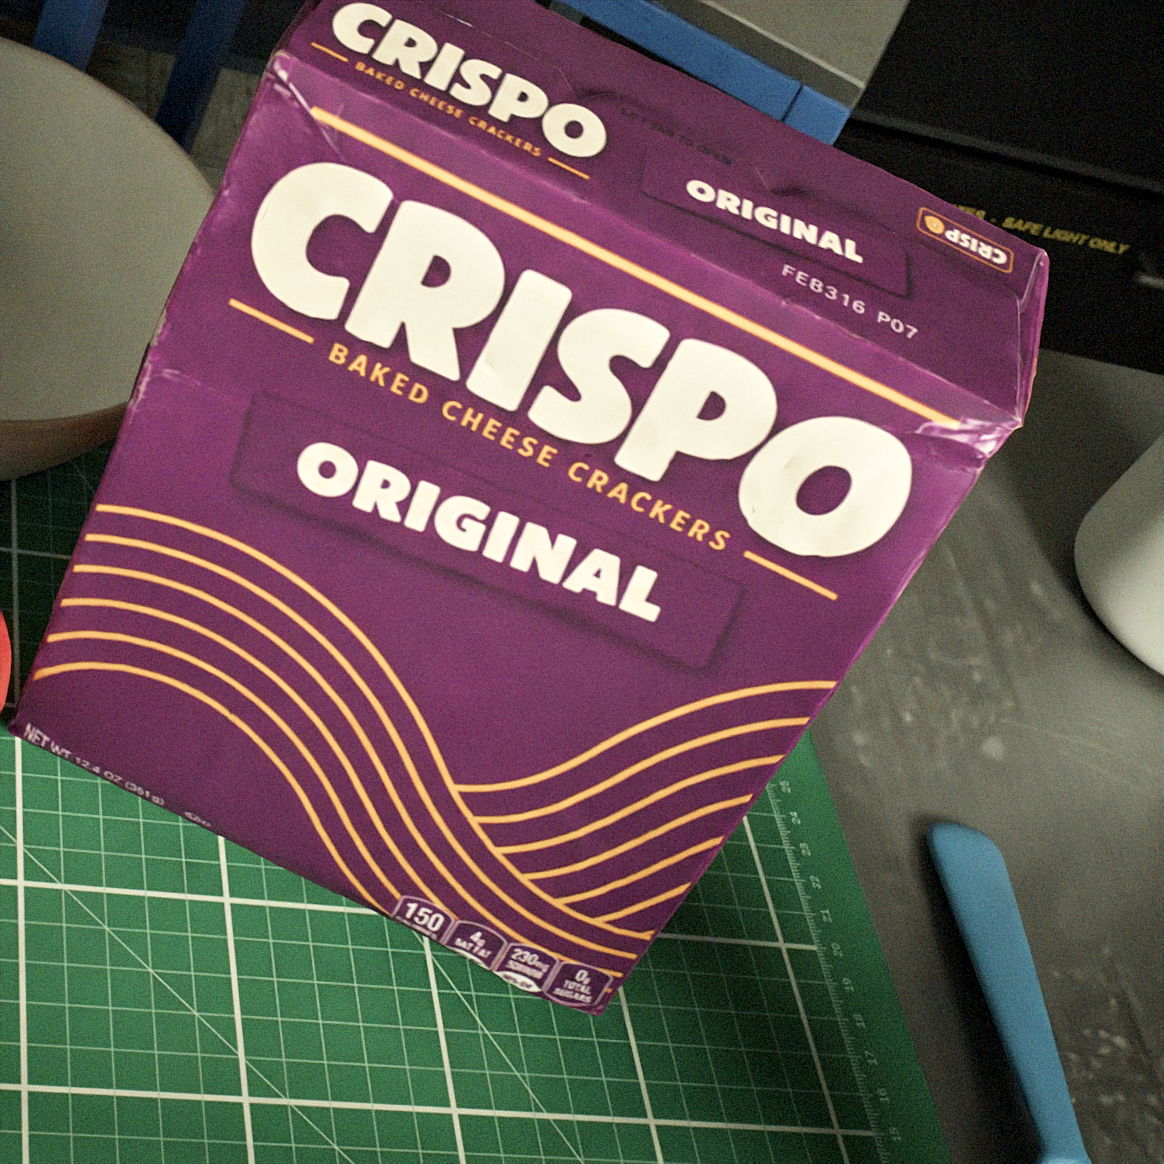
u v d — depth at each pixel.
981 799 0.660
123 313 0.657
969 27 1.983
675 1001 0.568
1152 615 0.715
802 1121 0.553
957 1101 0.576
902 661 0.693
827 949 0.596
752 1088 0.556
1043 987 0.614
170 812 0.561
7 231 0.679
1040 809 0.664
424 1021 0.540
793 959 0.590
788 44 1.123
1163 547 0.711
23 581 0.601
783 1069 0.563
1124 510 0.728
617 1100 0.541
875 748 0.661
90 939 0.527
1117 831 0.668
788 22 1.139
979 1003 0.602
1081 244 2.152
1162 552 0.711
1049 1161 0.556
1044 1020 0.592
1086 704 0.706
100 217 0.672
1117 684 0.718
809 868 0.615
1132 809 0.677
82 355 0.654
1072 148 2.077
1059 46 2.003
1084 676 0.716
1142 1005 0.620
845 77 1.118
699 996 0.571
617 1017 0.558
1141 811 0.678
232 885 0.551
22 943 0.520
